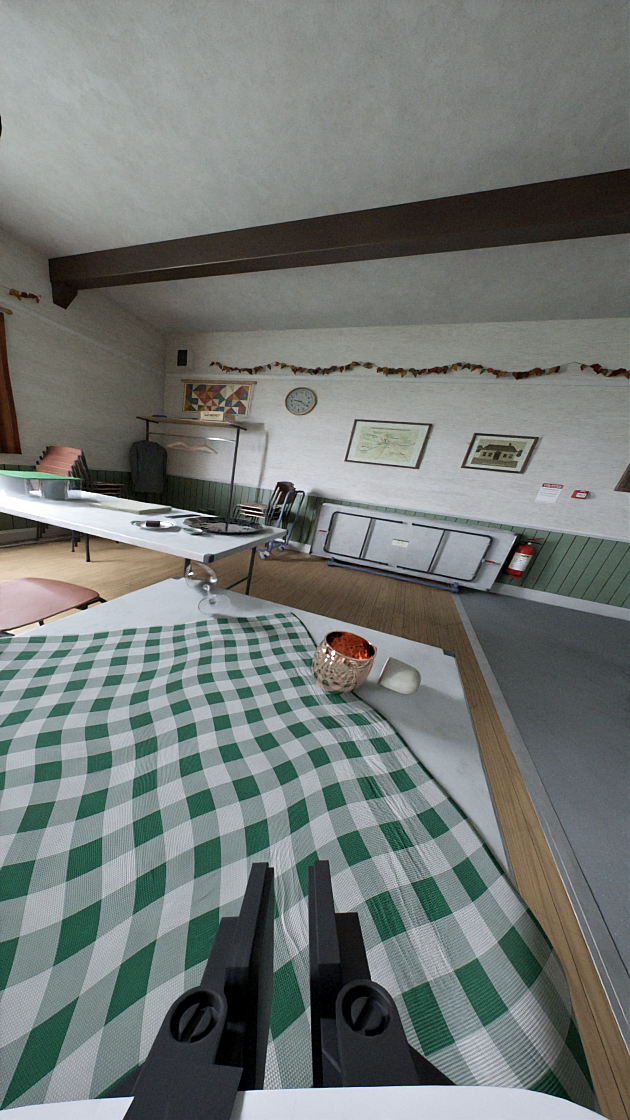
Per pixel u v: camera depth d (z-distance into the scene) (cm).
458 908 23.8
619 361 219.7
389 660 48.8
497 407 252.3
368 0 87.4
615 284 183.2
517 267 179.6
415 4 87.1
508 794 92.2
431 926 22.7
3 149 146.6
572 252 164.3
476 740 40.9
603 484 242.0
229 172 143.8
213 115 121.2
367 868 25.7
